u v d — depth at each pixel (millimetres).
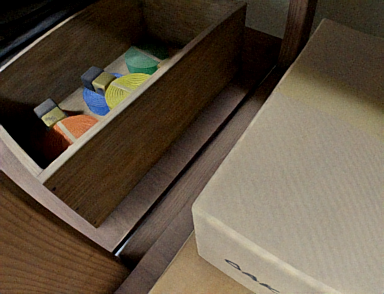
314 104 202
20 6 415
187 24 518
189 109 427
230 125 481
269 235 147
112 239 354
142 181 403
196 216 167
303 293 153
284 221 151
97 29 494
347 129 187
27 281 159
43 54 421
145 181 403
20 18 440
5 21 410
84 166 279
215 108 483
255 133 189
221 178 170
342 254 136
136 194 391
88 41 491
